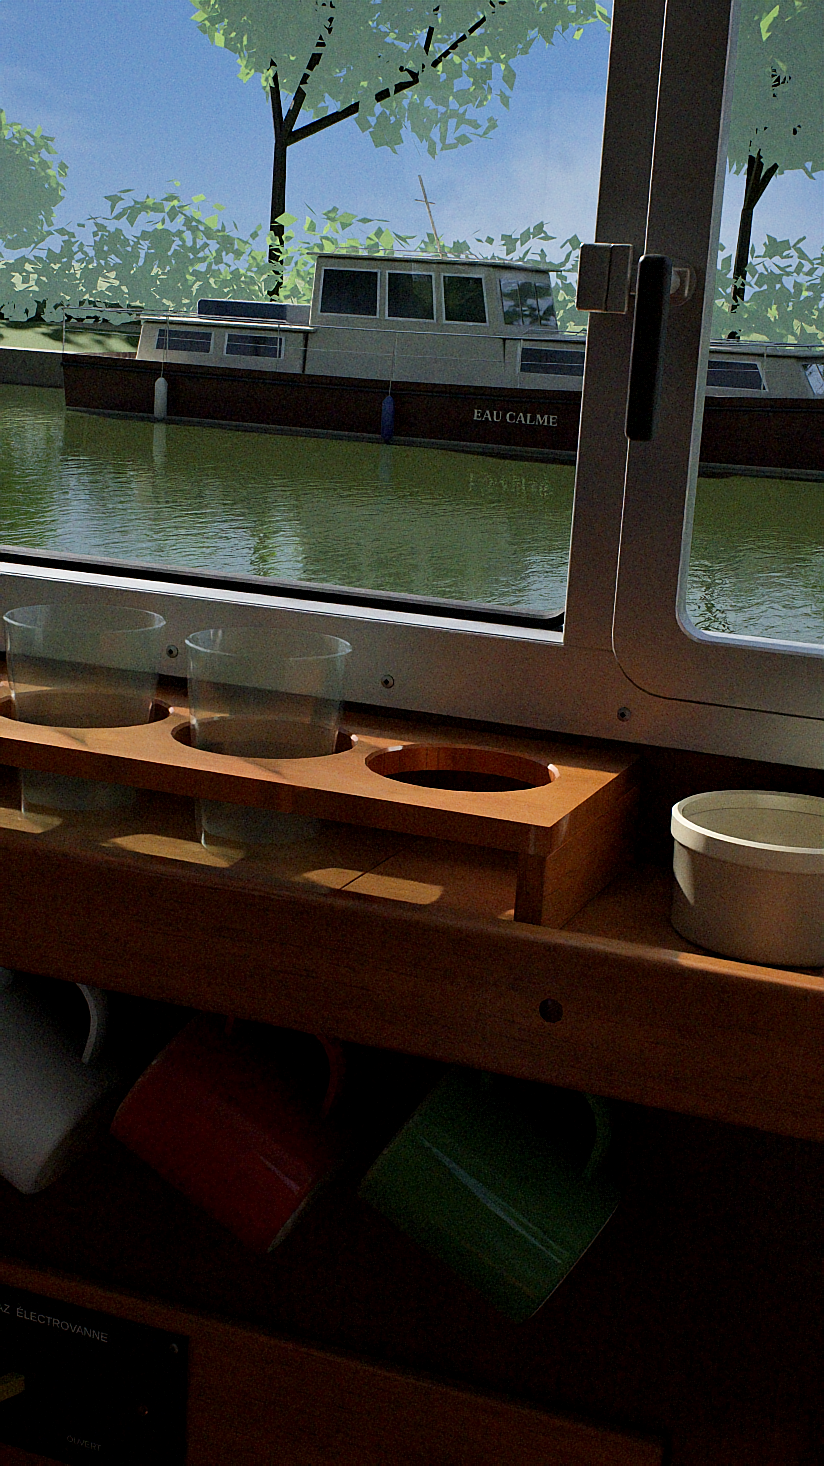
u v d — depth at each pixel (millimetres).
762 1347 881
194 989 773
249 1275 983
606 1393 917
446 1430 942
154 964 778
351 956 743
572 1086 718
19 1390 1030
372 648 885
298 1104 876
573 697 852
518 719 864
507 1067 726
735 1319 884
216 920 763
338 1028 751
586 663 847
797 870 716
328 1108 874
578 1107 894
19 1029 919
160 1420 1005
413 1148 824
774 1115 689
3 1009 923
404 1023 739
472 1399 933
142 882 773
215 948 766
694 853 741
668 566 805
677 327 785
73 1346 1018
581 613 843
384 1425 955
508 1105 843
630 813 839
